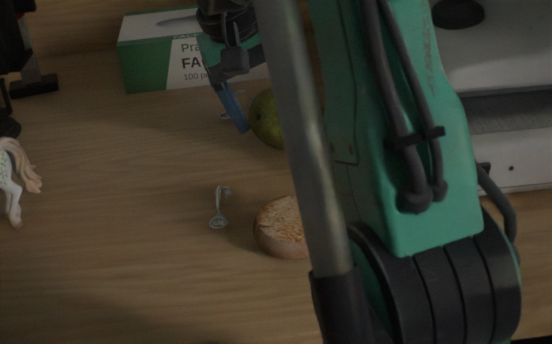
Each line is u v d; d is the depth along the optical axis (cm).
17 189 59.0
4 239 58.9
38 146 72.1
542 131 54.8
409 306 26.6
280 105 23.4
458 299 27.1
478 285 27.3
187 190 63.0
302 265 53.2
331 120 29.7
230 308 49.9
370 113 26.6
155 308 50.5
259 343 47.5
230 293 51.2
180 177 64.9
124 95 80.5
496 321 28.0
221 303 50.4
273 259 54.1
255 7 23.1
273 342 47.5
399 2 26.9
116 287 52.7
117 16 89.9
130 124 74.4
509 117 56.9
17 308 51.5
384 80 25.9
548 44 56.7
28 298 52.4
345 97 28.1
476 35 61.6
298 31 23.0
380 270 27.1
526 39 59.0
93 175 66.4
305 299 50.1
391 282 26.7
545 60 56.7
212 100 77.6
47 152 70.8
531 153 54.1
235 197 61.5
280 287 51.3
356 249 28.3
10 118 76.0
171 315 49.7
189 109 76.2
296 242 52.7
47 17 89.3
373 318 25.7
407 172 26.3
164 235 57.7
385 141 26.3
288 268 53.0
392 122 26.0
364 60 26.6
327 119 30.2
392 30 26.3
